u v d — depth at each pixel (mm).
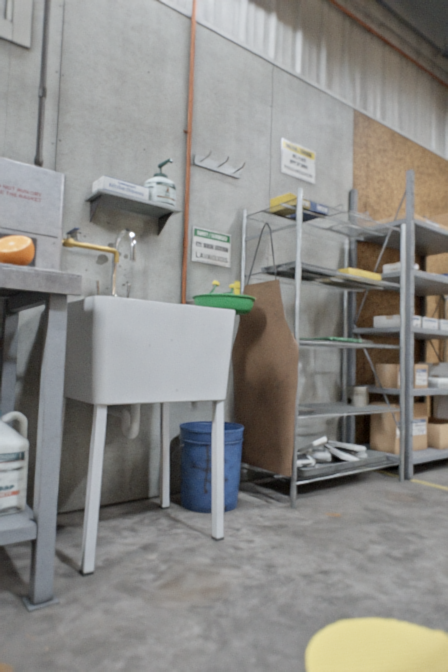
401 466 2596
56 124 1940
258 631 1132
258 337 2228
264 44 2700
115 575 1396
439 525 1916
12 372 1733
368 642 691
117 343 1444
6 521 1227
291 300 2745
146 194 2021
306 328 2816
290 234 2757
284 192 2737
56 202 1387
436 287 3145
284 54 2798
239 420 2322
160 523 1843
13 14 1842
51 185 1380
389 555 1602
